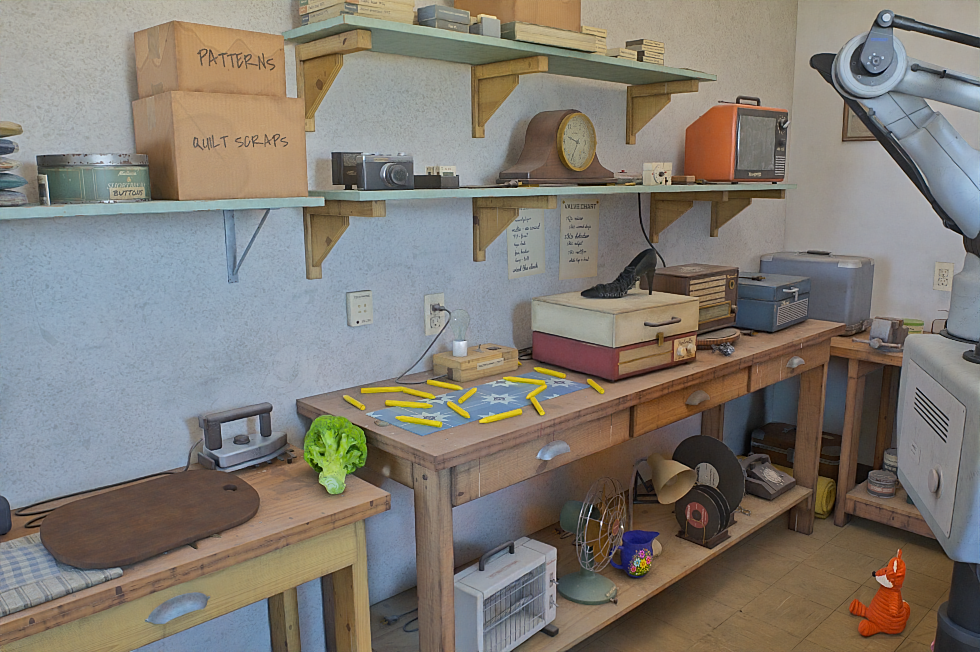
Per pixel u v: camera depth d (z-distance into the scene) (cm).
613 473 294.8
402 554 226.8
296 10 179.5
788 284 272.9
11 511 150.8
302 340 193.6
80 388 158.6
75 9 147.5
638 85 263.5
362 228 201.1
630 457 301.2
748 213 337.6
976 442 92.5
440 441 162.2
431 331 221.7
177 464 175.5
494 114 227.0
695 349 224.9
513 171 211.1
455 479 162.1
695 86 249.4
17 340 149.1
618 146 268.8
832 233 347.3
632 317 206.8
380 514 218.9
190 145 142.2
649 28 271.5
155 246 165.2
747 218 337.6
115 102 155.3
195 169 143.5
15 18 140.8
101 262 158.0
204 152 144.1
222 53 147.0
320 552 152.9
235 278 178.2
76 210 126.9
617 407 194.3
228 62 148.3
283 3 177.1
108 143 155.6
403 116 204.9
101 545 129.1
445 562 165.7
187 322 172.5
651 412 209.2
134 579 125.3
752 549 292.9
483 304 235.0
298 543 149.0
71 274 154.3
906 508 291.9
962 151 115.9
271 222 183.2
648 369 214.6
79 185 132.3
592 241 266.2
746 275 294.8
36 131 146.1
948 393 103.1
